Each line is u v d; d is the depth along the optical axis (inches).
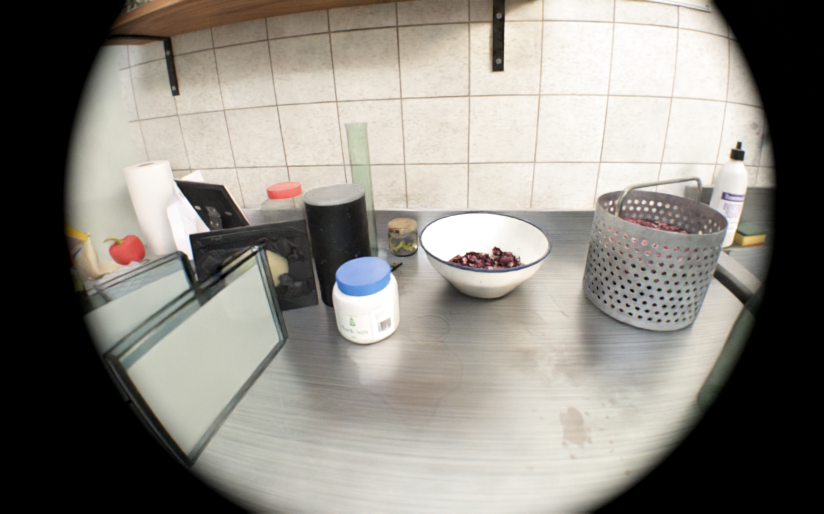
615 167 26.90
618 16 22.66
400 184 29.61
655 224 21.26
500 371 15.61
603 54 23.84
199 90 28.35
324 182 30.36
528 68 24.93
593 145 26.47
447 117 27.00
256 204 32.05
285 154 29.76
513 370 15.61
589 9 22.78
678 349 15.57
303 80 27.13
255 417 13.24
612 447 11.14
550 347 16.90
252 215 31.75
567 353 16.38
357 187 20.94
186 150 30.75
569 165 27.31
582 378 14.72
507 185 28.55
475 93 26.07
